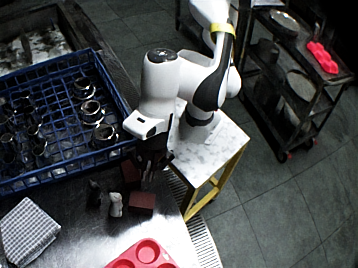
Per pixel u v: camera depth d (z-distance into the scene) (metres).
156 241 0.767
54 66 1.255
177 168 1.079
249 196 1.600
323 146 1.572
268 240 1.429
